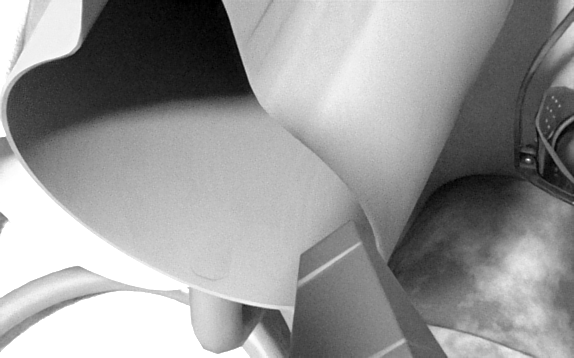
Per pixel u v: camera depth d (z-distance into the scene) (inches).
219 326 12.11
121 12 11.77
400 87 8.59
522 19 14.95
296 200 11.87
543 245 17.16
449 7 9.18
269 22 7.48
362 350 4.53
